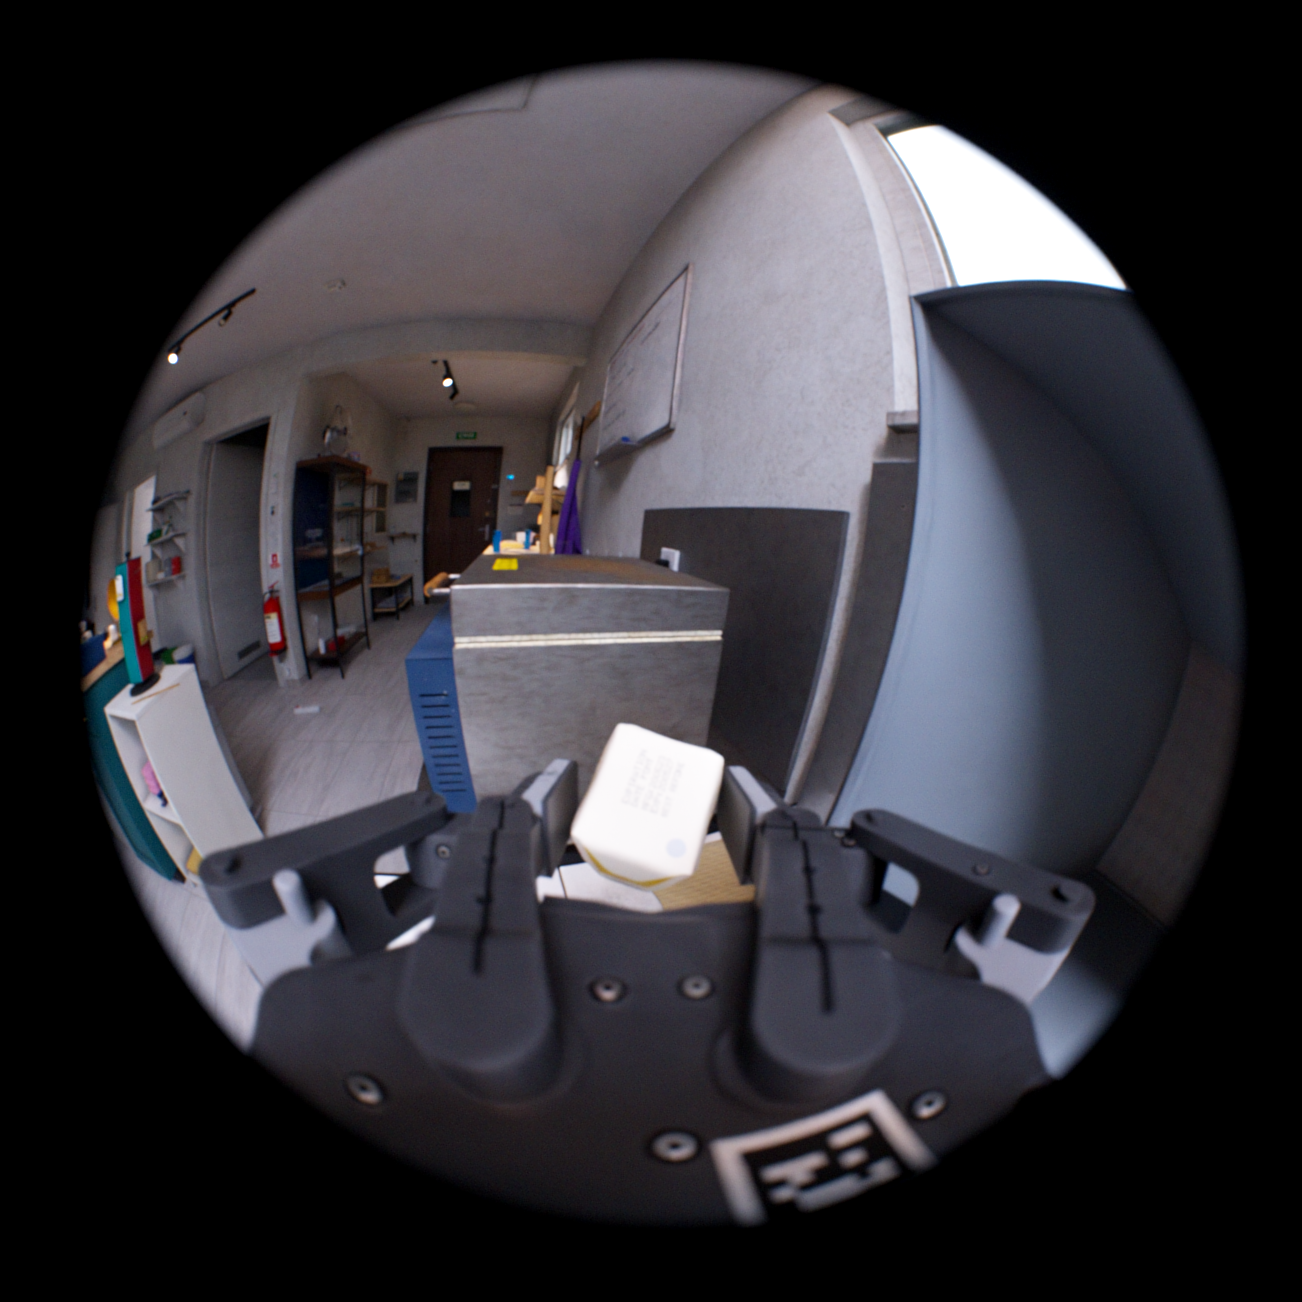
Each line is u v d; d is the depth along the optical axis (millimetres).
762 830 74
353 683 2056
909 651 77
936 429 60
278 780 994
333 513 1749
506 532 4572
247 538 1677
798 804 469
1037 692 65
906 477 298
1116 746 53
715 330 609
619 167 454
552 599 329
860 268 260
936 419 59
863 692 375
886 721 83
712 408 657
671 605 380
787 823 67
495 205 563
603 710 388
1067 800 65
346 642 2299
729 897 320
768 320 457
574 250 1017
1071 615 57
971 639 70
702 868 357
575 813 108
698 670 420
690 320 702
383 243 514
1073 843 65
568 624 343
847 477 388
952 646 73
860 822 64
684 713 432
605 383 1424
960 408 56
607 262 1145
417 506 3932
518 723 353
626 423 1140
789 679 492
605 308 1601
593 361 1799
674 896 319
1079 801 63
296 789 1010
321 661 2170
